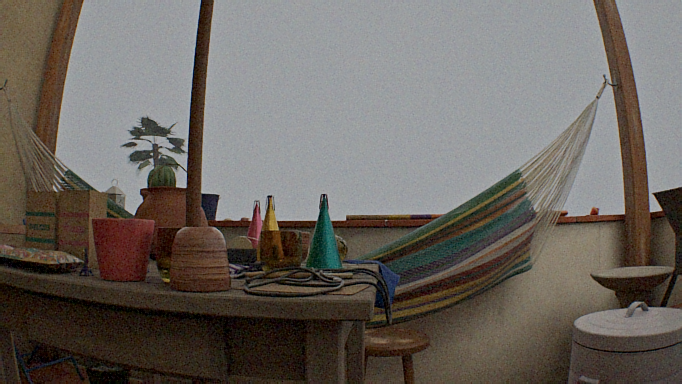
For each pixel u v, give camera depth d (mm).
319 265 1004
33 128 2092
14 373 612
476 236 1742
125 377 1804
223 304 515
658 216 1706
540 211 1691
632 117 1797
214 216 2167
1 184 1812
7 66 1784
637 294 1397
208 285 544
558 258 1923
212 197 2143
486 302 1934
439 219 1724
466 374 1903
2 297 606
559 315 1891
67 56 2200
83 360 2076
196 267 542
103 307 564
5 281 551
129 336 554
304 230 2046
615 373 629
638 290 1375
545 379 1860
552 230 1941
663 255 1661
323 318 503
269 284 645
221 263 565
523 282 1928
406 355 1340
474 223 1751
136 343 552
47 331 568
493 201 1734
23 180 2013
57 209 805
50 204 795
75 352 560
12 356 619
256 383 1985
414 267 1680
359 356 1179
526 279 1928
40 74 2109
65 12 2161
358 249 2015
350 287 615
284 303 509
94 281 571
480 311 1932
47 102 2093
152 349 550
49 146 2100
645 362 592
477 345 1915
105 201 817
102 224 589
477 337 1919
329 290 554
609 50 1896
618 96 1864
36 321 572
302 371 550
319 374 534
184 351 545
